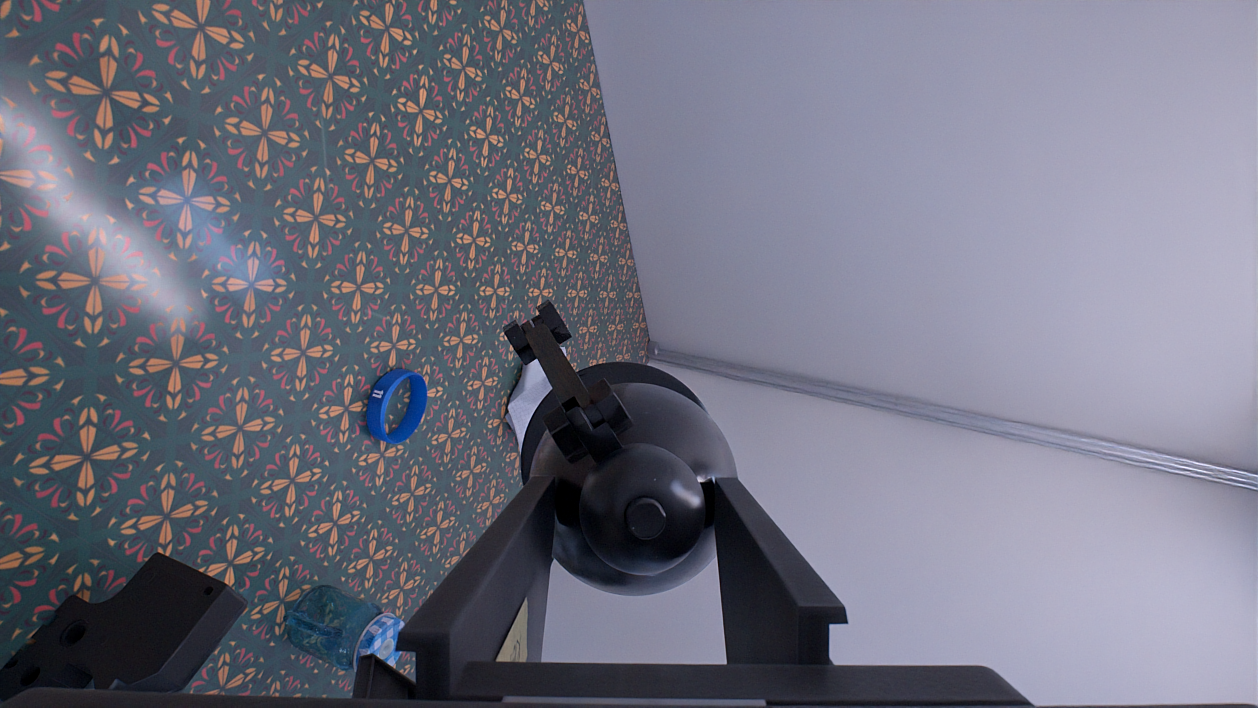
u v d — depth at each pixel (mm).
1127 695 830
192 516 478
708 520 138
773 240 988
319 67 502
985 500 1019
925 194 840
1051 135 729
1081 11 634
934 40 704
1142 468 1009
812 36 750
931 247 894
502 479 874
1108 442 1023
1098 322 879
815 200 909
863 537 1014
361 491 636
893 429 1121
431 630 61
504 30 695
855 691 61
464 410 765
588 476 118
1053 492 1009
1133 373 917
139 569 415
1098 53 654
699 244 1050
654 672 65
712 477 140
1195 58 625
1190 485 981
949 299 945
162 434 446
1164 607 885
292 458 552
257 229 482
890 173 838
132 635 385
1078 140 722
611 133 956
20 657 384
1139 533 951
